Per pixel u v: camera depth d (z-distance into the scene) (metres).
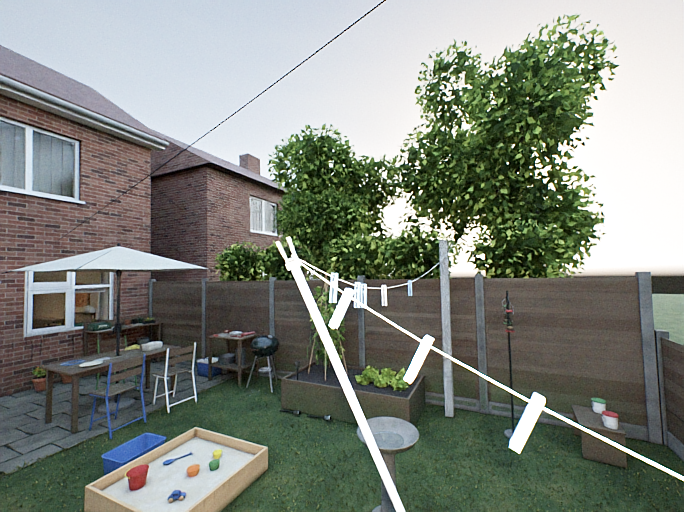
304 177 6.970
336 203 6.554
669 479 2.703
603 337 3.467
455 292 4.157
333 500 2.504
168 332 6.716
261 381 5.311
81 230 5.926
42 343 5.375
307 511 2.381
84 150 6.022
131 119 7.323
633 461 2.967
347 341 4.839
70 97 5.922
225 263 6.534
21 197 5.203
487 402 3.939
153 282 6.992
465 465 2.921
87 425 3.888
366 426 0.759
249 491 2.630
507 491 2.577
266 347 4.853
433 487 2.633
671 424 3.140
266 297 5.569
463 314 4.105
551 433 3.472
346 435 3.489
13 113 5.164
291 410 4.156
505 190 5.008
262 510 2.417
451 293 4.179
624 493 2.552
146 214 7.041
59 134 5.735
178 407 4.343
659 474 2.784
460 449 3.181
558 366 3.639
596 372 3.487
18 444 3.500
